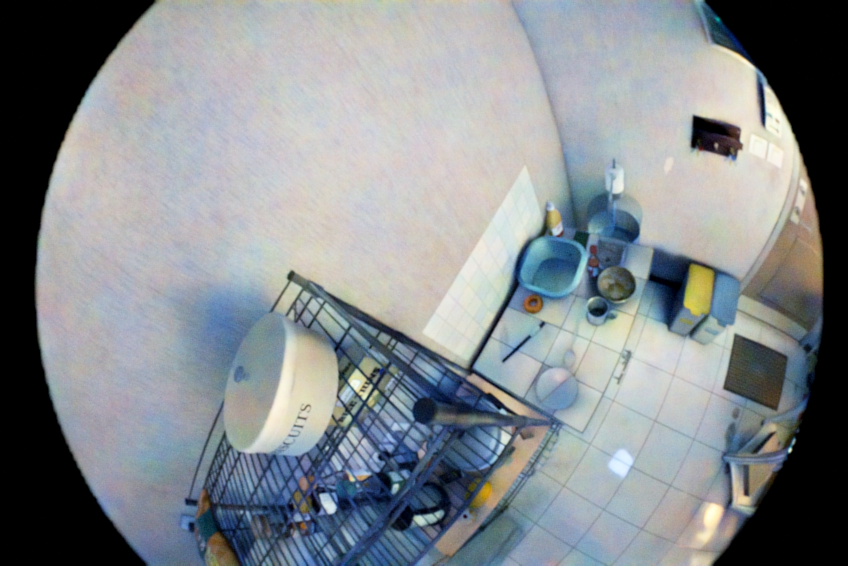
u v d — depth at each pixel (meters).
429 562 0.642
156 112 0.198
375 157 0.495
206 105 0.254
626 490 0.957
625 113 0.717
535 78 0.782
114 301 0.226
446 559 0.647
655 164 0.803
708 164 0.596
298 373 0.242
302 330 0.293
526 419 0.410
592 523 0.955
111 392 0.223
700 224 0.834
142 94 0.163
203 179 0.297
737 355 0.863
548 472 1.260
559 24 0.560
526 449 0.768
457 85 0.566
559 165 1.111
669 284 1.308
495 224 0.866
